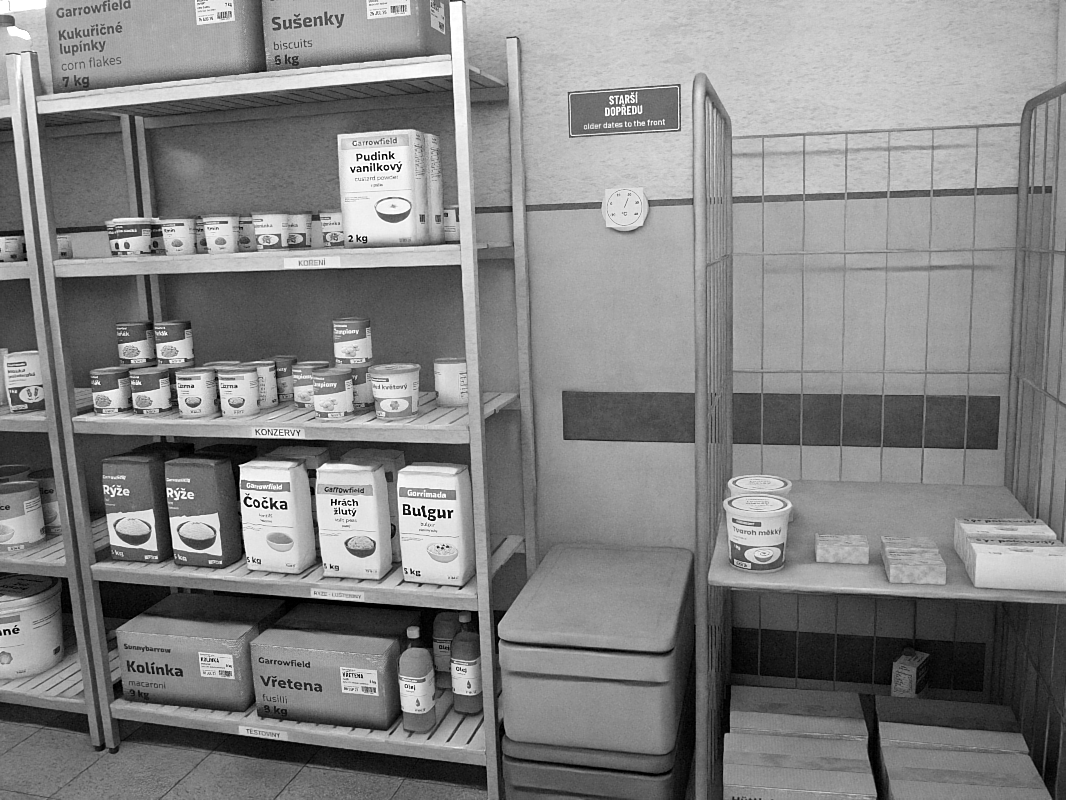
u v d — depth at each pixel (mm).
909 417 2396
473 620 2821
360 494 2350
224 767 2587
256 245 2459
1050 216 2234
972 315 2320
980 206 2271
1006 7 2178
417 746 2393
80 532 2549
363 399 2448
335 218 2365
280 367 2614
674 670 2031
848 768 1877
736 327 2475
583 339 2587
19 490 2700
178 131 2793
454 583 2324
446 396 2449
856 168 2329
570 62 2462
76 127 2821
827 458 2474
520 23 2477
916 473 2422
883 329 2380
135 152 2799
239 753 2658
